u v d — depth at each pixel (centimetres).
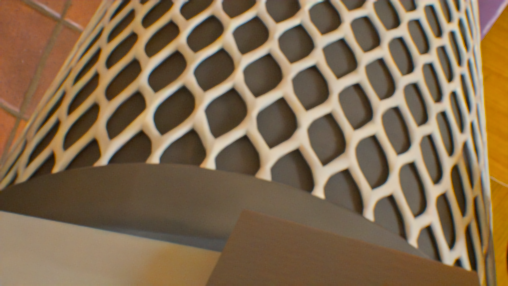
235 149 8.5
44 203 7.7
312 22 10.5
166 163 7.8
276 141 8.7
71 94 10.1
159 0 11.2
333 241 5.3
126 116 9.2
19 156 10.0
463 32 13.3
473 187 10.4
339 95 9.6
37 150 9.6
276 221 5.4
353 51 10.2
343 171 8.7
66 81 10.6
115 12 12.1
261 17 10.3
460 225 9.3
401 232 8.5
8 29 139.2
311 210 7.6
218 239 7.3
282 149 8.5
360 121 9.4
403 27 11.2
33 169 9.0
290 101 9.1
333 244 5.3
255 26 10.3
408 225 8.5
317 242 5.2
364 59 10.1
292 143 8.6
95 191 7.6
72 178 7.9
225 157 8.4
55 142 9.1
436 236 8.8
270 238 5.1
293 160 8.5
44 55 138.5
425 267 5.3
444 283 5.1
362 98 9.7
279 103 9.2
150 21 10.9
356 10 10.9
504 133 49.4
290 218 7.4
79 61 10.9
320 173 8.4
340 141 9.0
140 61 9.9
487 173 11.7
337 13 10.9
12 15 138.6
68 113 9.9
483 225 10.3
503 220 79.5
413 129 9.7
